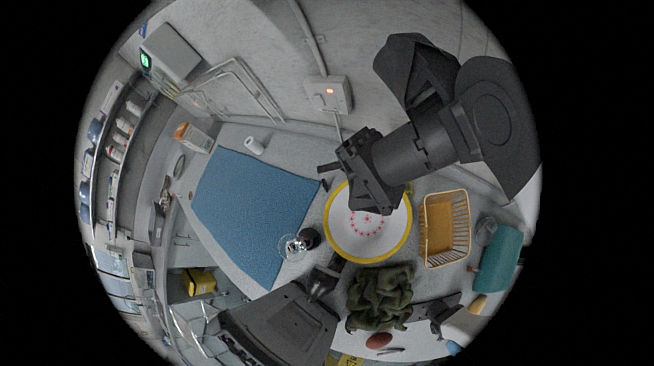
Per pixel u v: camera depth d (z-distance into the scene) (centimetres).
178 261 83.2
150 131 75.8
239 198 51.9
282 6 11.0
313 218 40.0
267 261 39.4
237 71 31.5
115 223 39.4
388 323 18.5
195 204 62.8
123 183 56.2
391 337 15.5
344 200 36.4
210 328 9.6
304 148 49.4
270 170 50.7
